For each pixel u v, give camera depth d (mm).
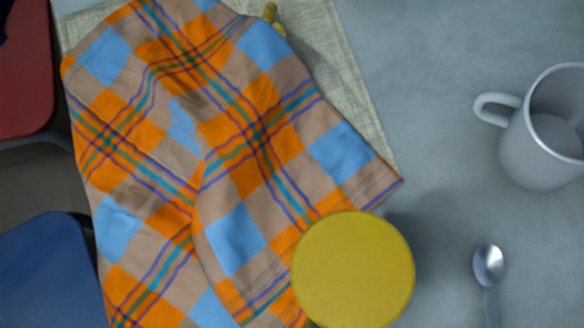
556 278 491
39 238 846
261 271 509
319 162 536
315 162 537
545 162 444
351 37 575
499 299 490
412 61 562
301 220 522
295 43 577
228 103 516
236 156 498
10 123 906
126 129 562
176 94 534
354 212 398
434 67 558
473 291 494
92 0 614
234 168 497
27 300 820
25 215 1348
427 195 522
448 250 506
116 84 578
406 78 557
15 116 909
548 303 486
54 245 841
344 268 387
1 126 906
